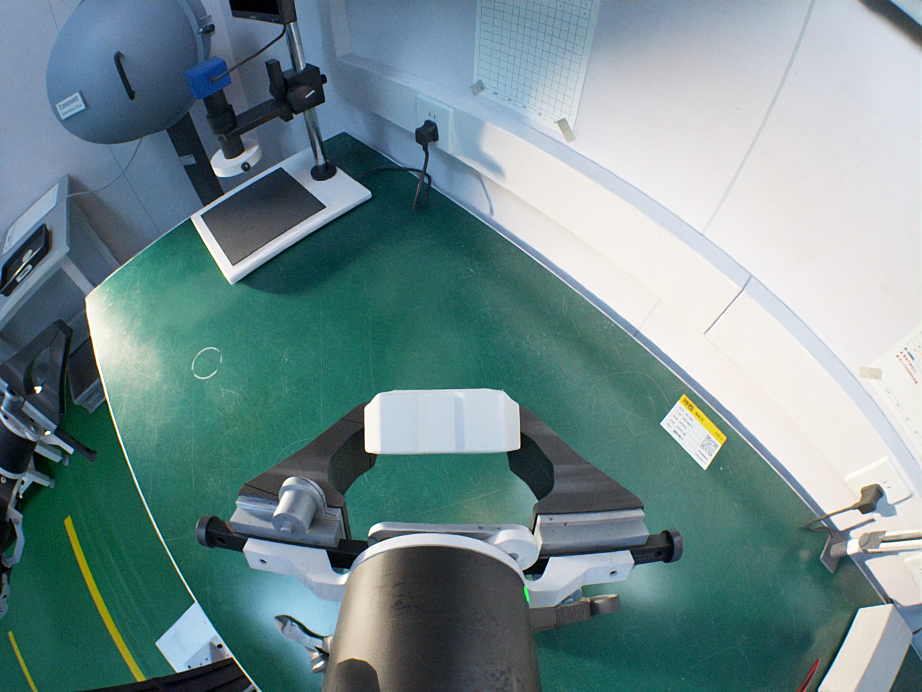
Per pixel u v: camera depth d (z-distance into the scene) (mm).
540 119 506
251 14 434
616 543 122
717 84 294
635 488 489
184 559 420
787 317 368
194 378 560
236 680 450
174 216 1515
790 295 365
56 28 542
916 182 165
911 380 249
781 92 244
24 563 858
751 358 421
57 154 884
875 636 243
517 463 188
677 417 539
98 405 1271
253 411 537
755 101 273
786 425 459
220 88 471
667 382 569
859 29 129
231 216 713
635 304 593
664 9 276
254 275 664
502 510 478
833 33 156
